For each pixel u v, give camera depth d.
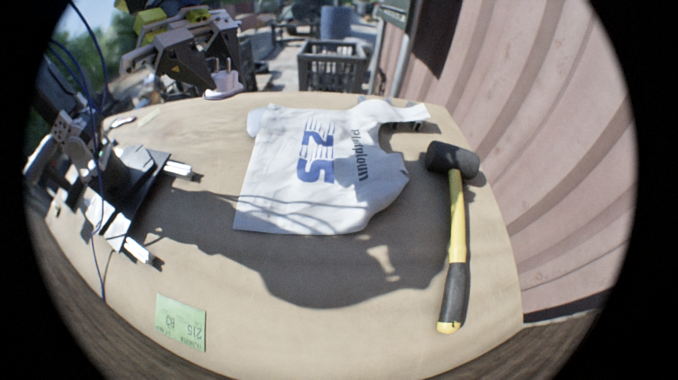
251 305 0.181
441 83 0.721
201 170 0.306
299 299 0.193
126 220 0.194
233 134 0.370
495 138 0.450
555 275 0.152
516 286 0.174
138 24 0.077
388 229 0.257
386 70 1.629
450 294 0.172
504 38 0.305
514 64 0.301
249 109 0.428
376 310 0.186
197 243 0.222
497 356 0.088
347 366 0.138
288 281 0.207
